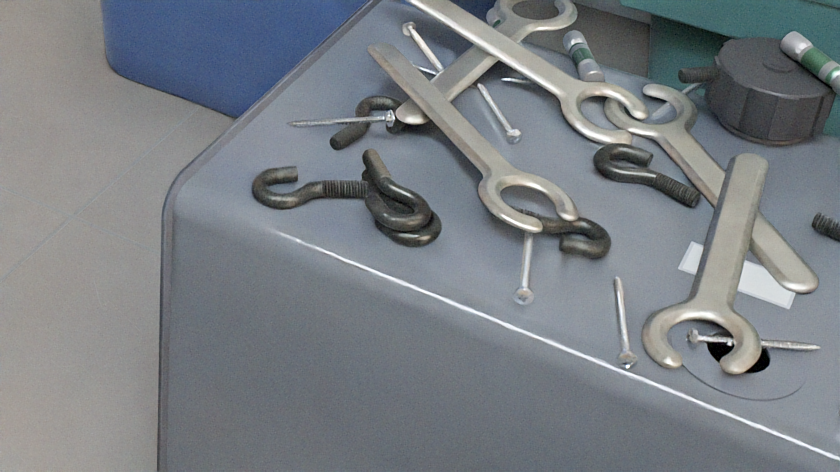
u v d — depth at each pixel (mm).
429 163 763
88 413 923
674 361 629
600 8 1416
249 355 757
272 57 1162
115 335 987
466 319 665
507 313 661
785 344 641
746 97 773
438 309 672
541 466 679
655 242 710
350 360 717
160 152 1179
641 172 748
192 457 825
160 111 1233
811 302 674
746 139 793
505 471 693
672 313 655
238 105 1212
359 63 850
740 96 776
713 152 781
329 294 704
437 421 703
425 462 721
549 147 780
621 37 1370
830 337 653
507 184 723
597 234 702
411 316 681
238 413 784
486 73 845
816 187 755
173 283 764
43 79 1271
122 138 1195
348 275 693
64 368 957
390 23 894
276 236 711
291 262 708
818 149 787
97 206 1113
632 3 1047
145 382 948
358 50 864
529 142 784
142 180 1145
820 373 633
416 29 888
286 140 778
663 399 624
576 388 645
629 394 631
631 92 814
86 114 1225
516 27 860
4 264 1049
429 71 837
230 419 791
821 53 777
